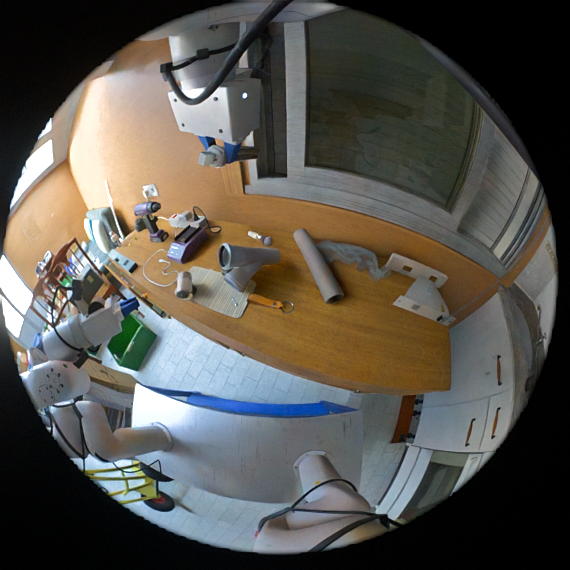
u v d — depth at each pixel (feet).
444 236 1.138
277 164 1.859
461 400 0.923
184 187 2.041
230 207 2.089
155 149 1.546
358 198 1.375
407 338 1.062
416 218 1.212
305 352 1.086
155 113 1.027
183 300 1.381
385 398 2.446
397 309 1.246
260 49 0.531
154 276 1.587
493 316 0.940
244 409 2.218
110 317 0.623
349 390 2.712
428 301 1.122
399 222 1.337
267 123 1.414
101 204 3.846
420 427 1.425
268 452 0.952
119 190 2.650
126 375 2.400
